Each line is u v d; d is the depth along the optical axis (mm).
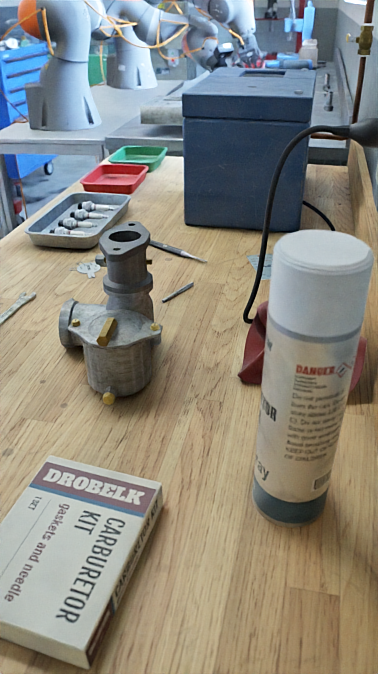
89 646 340
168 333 697
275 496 430
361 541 431
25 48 3616
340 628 370
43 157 4078
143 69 2586
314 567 412
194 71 5232
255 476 450
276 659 353
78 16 1664
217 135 903
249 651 358
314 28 4923
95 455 516
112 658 355
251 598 391
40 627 345
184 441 531
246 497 471
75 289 801
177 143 1610
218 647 361
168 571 411
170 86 2674
